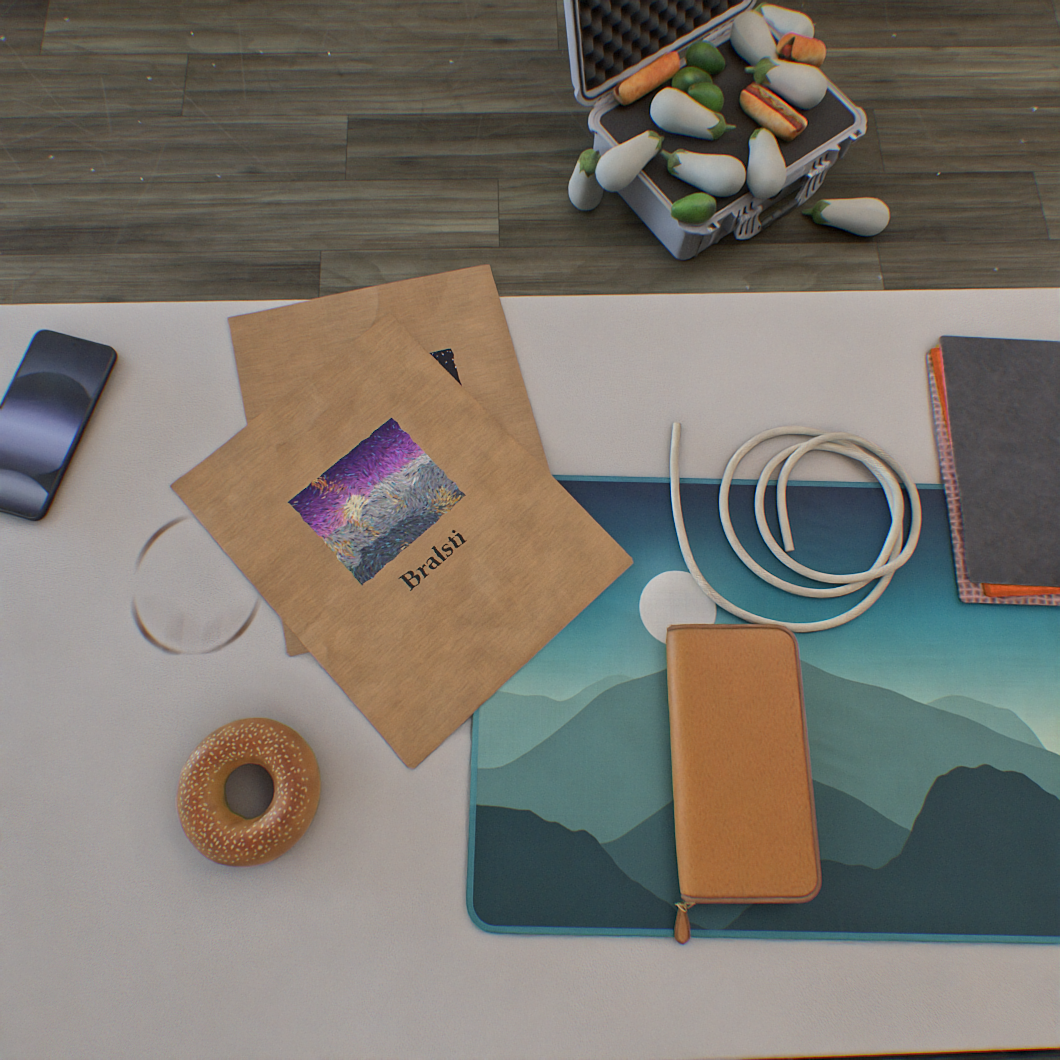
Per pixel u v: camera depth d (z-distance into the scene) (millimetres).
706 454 665
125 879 568
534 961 557
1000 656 618
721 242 1712
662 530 643
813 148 1632
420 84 1818
